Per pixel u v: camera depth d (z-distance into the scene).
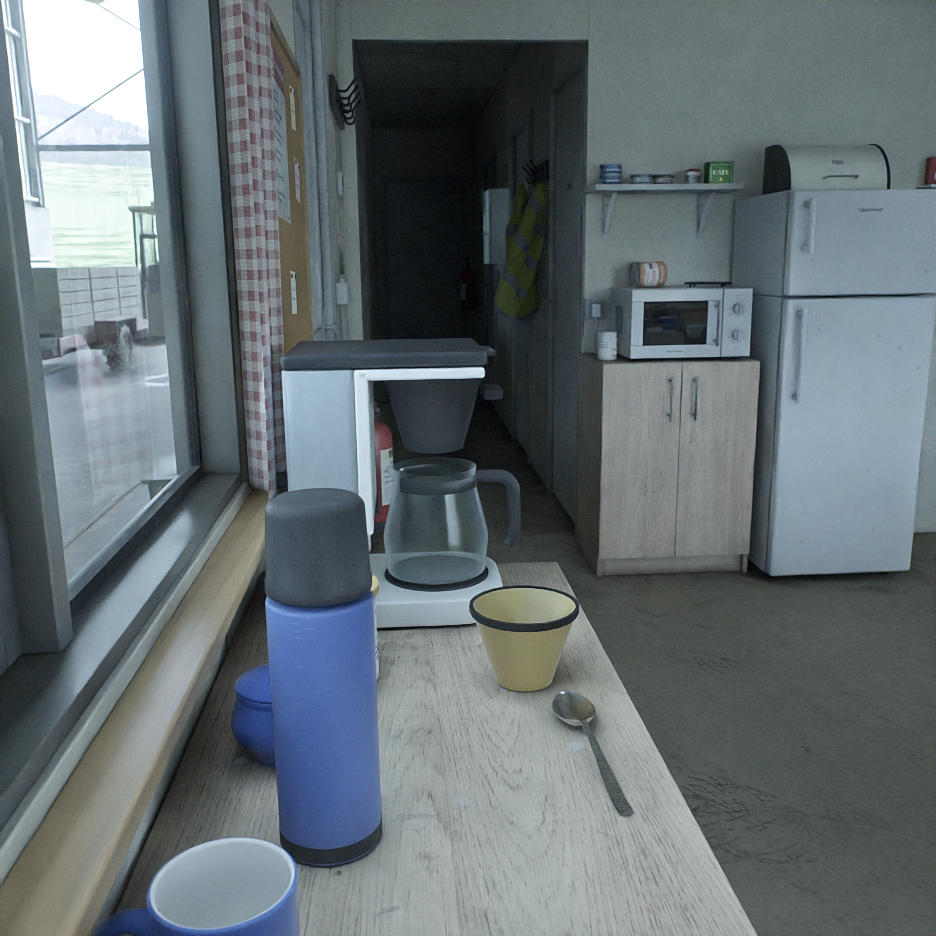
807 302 3.283
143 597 0.734
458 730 0.854
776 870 1.889
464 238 9.248
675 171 3.751
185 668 0.669
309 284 1.961
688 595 3.433
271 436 1.075
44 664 0.613
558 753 0.812
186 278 1.098
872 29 3.683
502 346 7.091
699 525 3.599
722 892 0.632
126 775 0.530
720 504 3.586
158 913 0.479
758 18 3.645
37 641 0.627
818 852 1.944
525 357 5.880
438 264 9.315
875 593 3.427
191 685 0.645
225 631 0.767
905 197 3.225
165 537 0.894
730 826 2.037
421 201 9.171
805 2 3.643
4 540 0.601
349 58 3.575
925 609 3.266
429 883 0.645
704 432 3.518
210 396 1.140
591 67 3.642
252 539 0.980
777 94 3.713
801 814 2.077
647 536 3.594
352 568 0.627
